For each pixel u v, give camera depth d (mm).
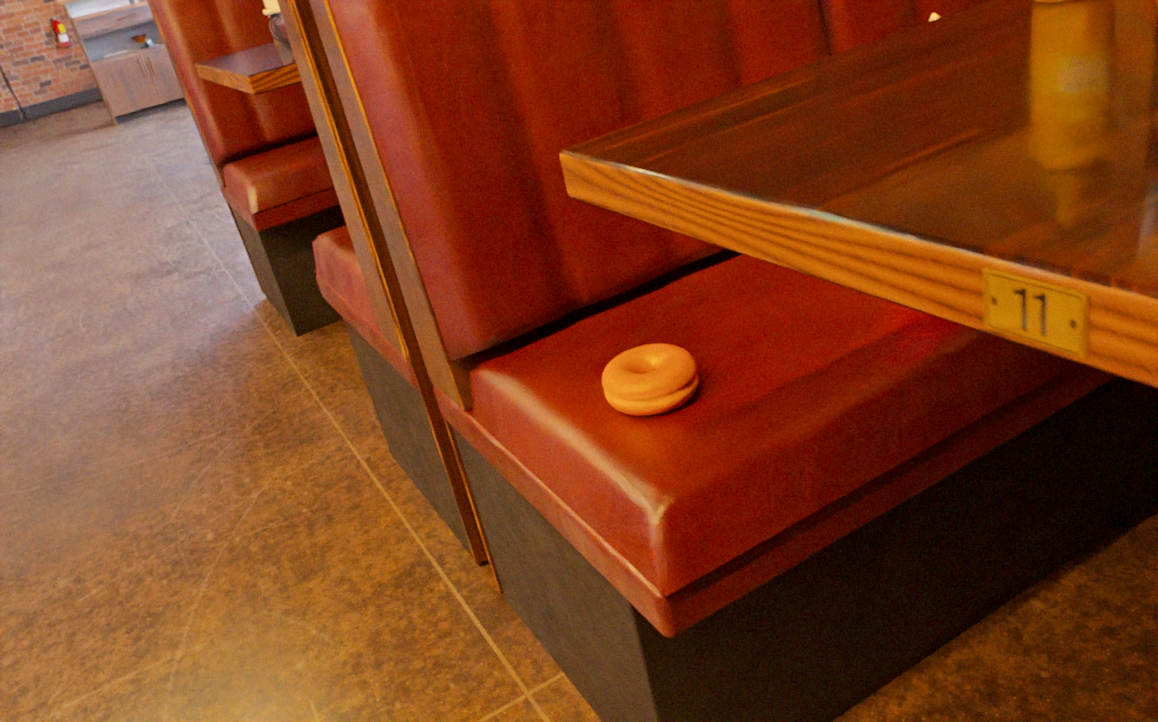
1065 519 1179
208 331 2798
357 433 1987
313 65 1131
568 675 1212
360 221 1223
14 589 1724
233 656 1415
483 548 1461
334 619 1441
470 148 987
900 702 1078
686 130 584
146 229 4275
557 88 1019
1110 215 335
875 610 1048
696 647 927
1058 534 1182
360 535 1634
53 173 6620
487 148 995
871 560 1018
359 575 1529
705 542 769
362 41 948
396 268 1142
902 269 370
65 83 11587
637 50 1060
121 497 1960
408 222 1033
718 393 889
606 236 1079
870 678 1083
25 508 2011
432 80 956
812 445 804
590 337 1062
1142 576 1166
